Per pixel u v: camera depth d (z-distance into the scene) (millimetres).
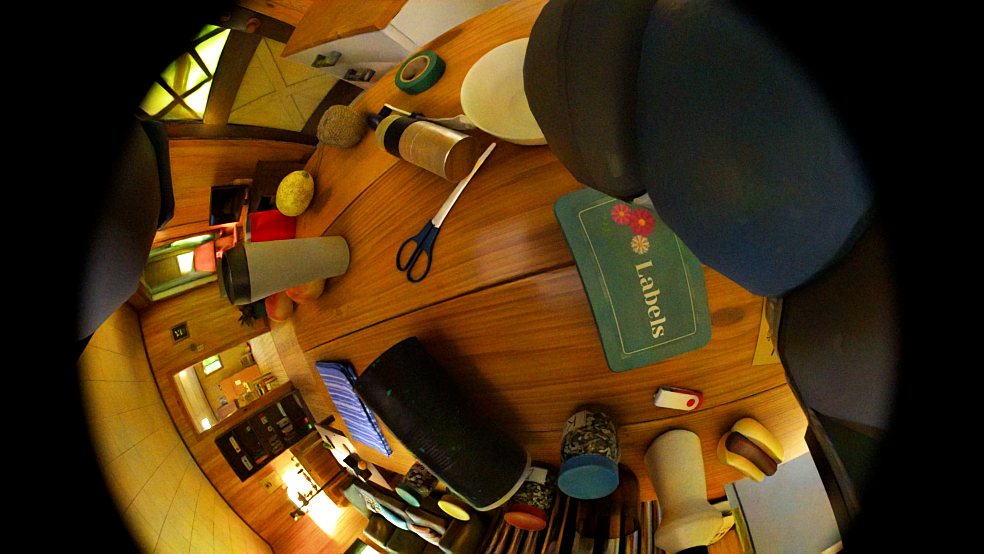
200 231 875
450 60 138
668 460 159
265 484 1911
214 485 1102
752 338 126
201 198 626
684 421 181
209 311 1704
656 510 234
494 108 144
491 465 203
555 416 242
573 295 194
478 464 200
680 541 84
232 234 1264
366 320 314
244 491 1525
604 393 211
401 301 273
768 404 124
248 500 1510
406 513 1649
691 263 106
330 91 689
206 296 1651
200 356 1494
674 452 160
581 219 128
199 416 1968
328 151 244
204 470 1058
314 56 189
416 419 199
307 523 2088
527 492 238
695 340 119
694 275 108
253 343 4232
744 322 127
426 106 173
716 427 164
